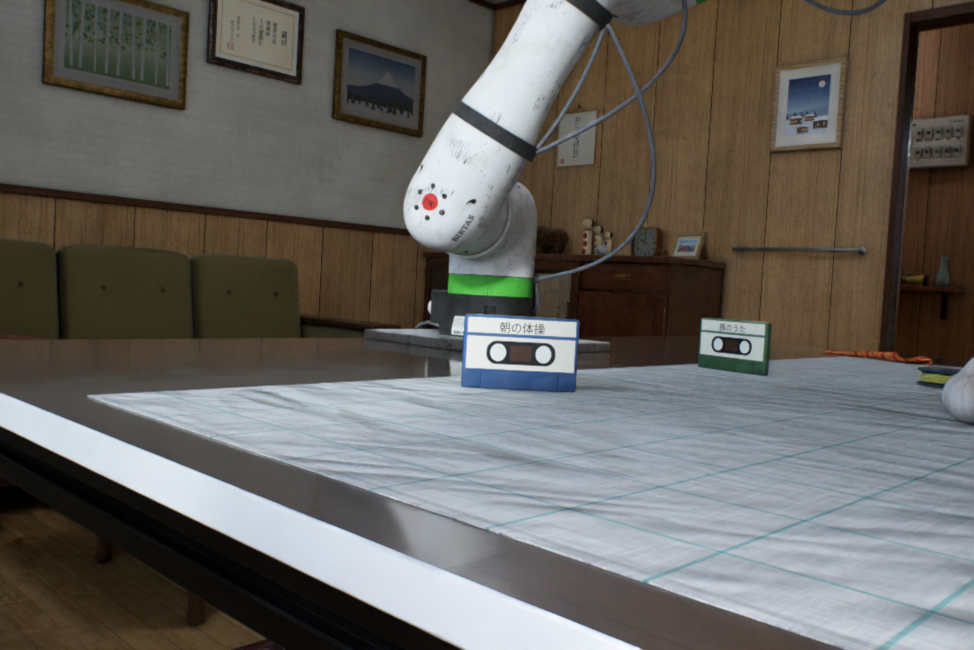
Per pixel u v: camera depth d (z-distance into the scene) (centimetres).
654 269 372.0
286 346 111.7
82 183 346.7
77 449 49.9
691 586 27.5
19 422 56.9
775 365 125.6
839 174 361.7
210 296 354.5
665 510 37.1
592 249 453.2
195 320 353.3
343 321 367.1
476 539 31.6
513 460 45.9
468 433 53.5
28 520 260.8
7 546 236.1
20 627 184.6
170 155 372.0
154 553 45.0
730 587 27.6
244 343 112.7
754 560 30.7
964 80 453.0
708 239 404.9
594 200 452.6
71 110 341.7
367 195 449.3
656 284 371.3
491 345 77.3
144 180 364.7
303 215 422.2
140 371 76.4
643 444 53.1
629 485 41.5
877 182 350.6
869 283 352.5
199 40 377.7
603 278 391.3
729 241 397.2
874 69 351.9
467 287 129.3
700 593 26.9
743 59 393.1
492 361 77.4
